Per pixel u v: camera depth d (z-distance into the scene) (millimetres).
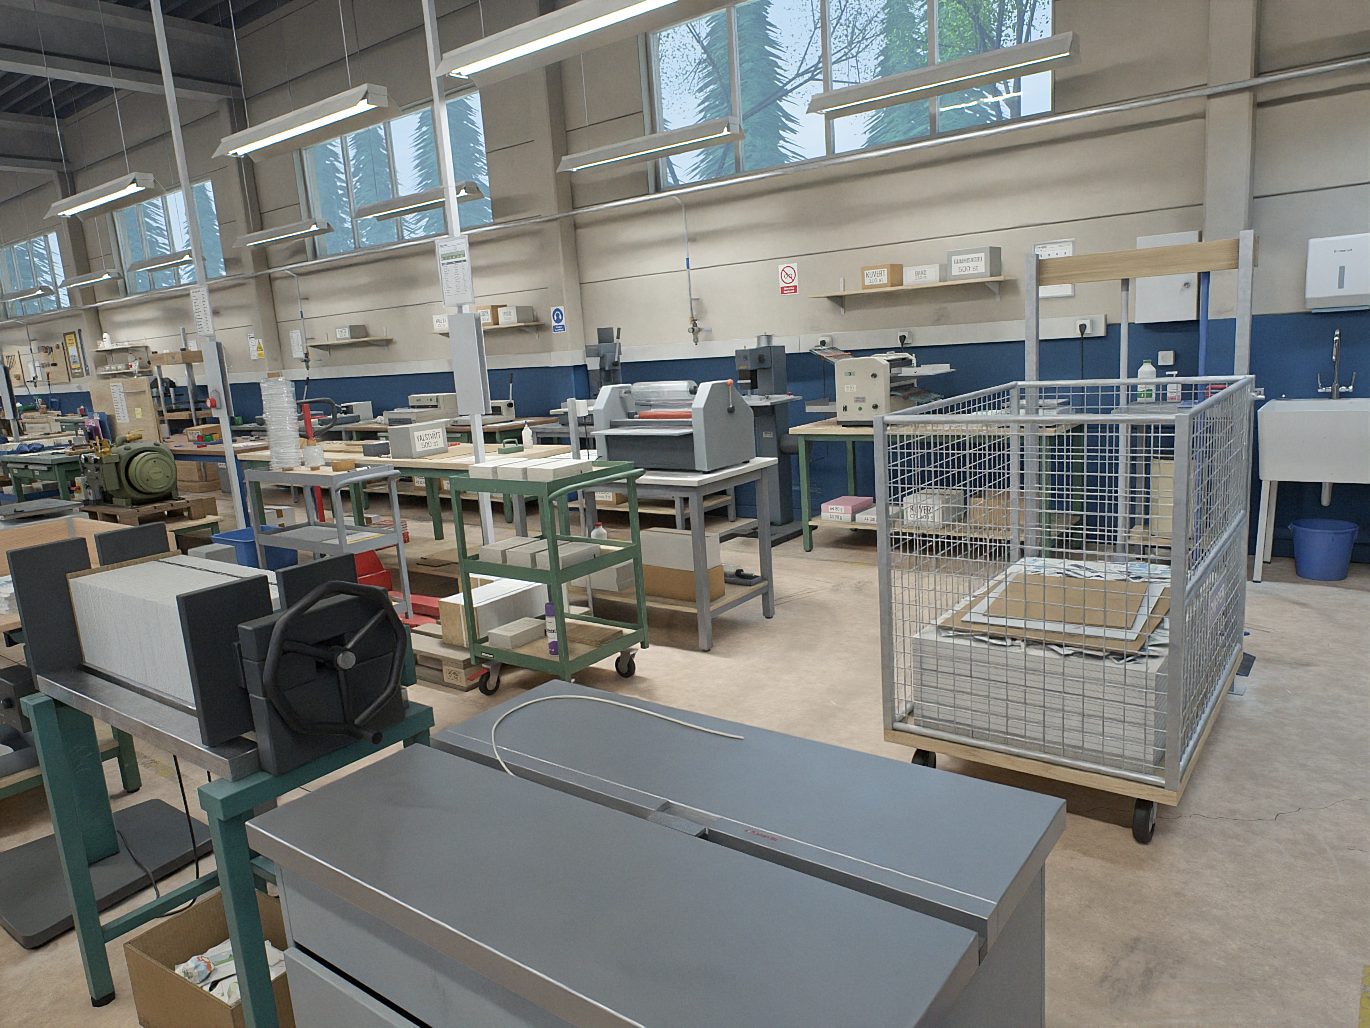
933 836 1115
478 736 1500
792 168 6050
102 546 2142
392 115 4880
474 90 8168
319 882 1172
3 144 12491
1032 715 2590
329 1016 1234
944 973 881
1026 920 1137
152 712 1769
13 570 2008
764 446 6470
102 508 6203
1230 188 4682
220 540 5036
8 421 9807
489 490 3593
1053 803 1169
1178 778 2327
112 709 1806
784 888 1033
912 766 1293
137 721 1738
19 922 2394
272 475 4550
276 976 2019
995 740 2672
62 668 2082
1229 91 4607
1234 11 4533
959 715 2726
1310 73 4347
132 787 3197
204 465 11011
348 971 1215
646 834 1167
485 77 4398
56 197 13120
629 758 1382
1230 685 3030
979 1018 1016
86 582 2038
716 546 4300
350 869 1136
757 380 6400
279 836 1228
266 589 1641
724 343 6883
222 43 9970
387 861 1148
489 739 1486
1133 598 2840
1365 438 4223
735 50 6571
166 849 2708
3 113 12380
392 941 1128
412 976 1115
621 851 1132
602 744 1437
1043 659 2483
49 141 12908
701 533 4102
